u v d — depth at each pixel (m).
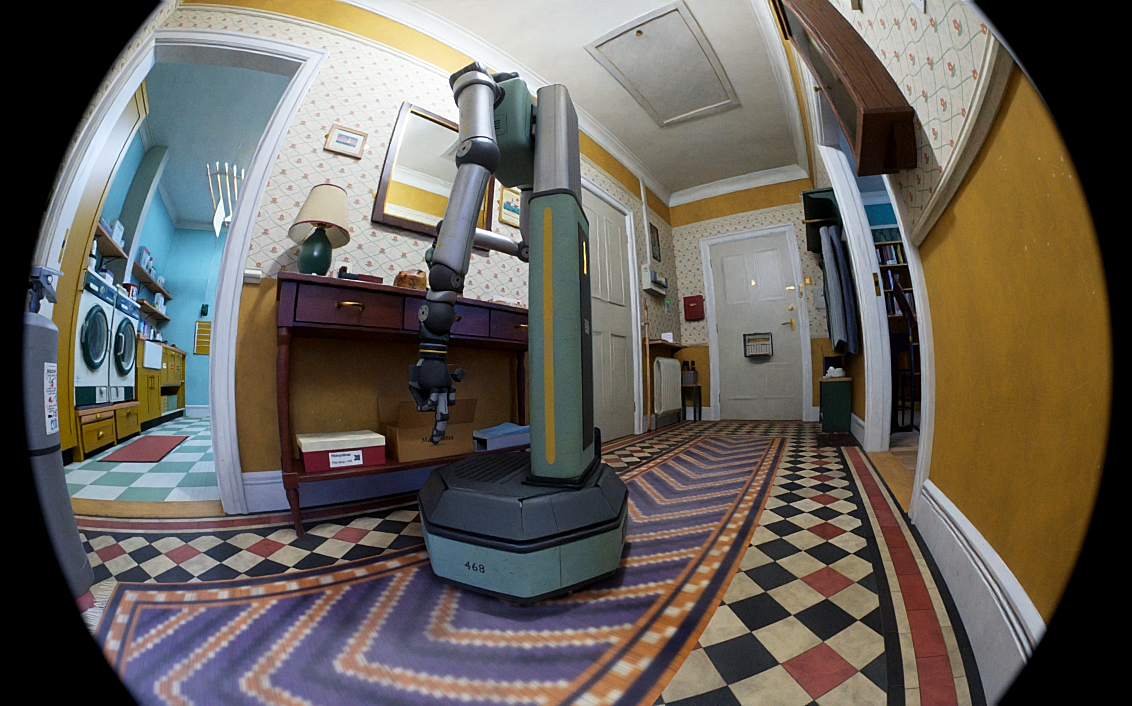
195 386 2.590
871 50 0.319
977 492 0.268
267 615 0.343
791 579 0.551
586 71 1.865
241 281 0.777
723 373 3.479
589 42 1.558
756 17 1.064
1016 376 0.179
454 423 1.240
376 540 0.813
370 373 1.232
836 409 2.114
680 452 2.042
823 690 0.220
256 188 0.772
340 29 0.822
